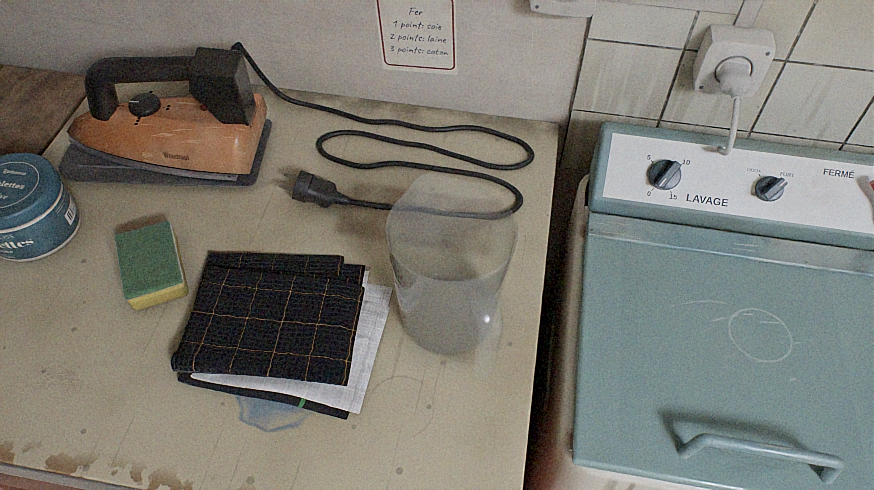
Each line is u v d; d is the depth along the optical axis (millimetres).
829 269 737
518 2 786
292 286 721
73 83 986
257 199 823
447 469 622
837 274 737
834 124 830
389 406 659
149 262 724
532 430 995
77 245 778
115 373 679
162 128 796
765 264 745
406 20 831
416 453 631
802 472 603
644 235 762
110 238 785
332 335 684
